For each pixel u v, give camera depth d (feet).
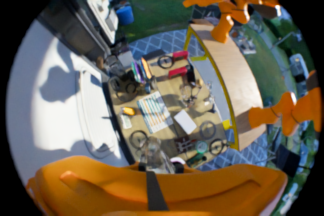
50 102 0.415
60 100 0.572
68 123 0.639
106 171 0.180
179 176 0.208
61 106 0.578
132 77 1.566
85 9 0.782
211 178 0.178
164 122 1.684
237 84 1.659
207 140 1.652
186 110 1.712
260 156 3.663
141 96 1.735
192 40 4.454
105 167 0.199
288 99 0.469
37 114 0.228
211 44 1.772
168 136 1.661
